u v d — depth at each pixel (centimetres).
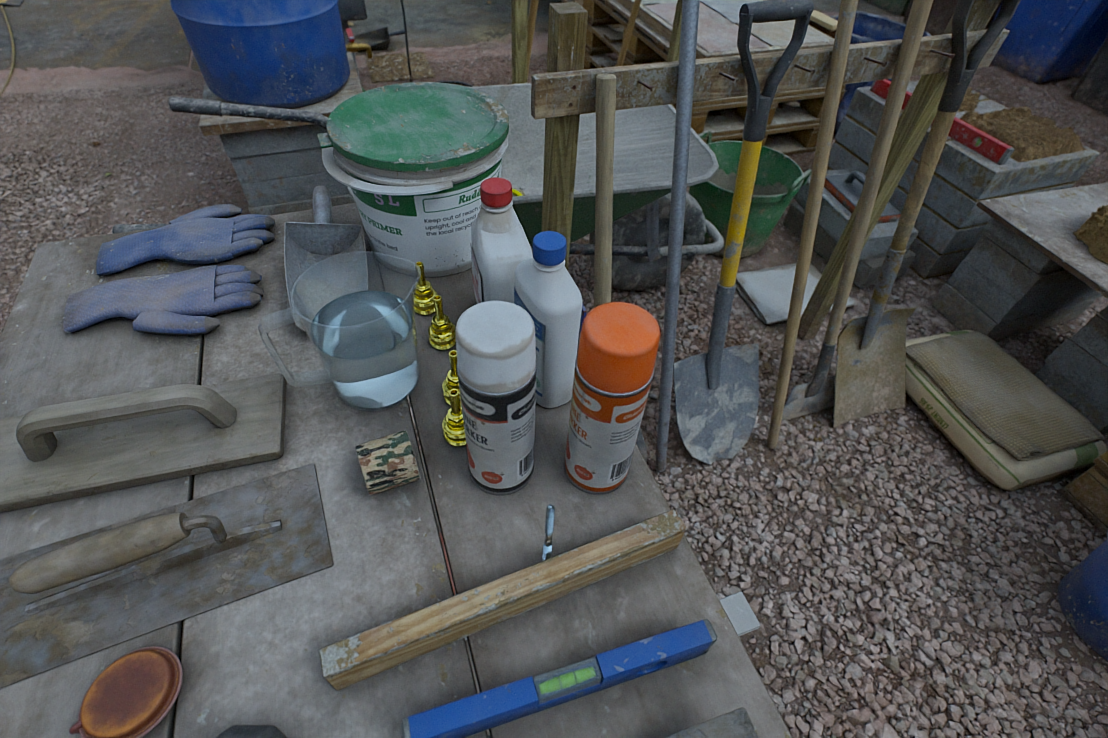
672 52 216.7
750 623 110.0
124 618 49.2
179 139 260.3
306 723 44.7
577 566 49.5
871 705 117.5
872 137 220.1
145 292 73.0
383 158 66.2
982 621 130.4
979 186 186.5
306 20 174.8
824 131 115.2
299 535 54.7
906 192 212.2
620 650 45.3
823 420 166.5
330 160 72.7
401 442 56.4
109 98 284.0
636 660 44.8
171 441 59.3
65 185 232.6
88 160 245.4
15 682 45.9
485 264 63.7
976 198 188.3
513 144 177.4
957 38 115.8
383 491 58.4
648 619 51.0
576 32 93.5
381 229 75.9
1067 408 158.6
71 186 232.0
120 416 55.7
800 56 108.3
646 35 259.7
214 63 177.6
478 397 47.2
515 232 66.0
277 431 60.7
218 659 47.4
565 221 120.9
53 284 77.1
